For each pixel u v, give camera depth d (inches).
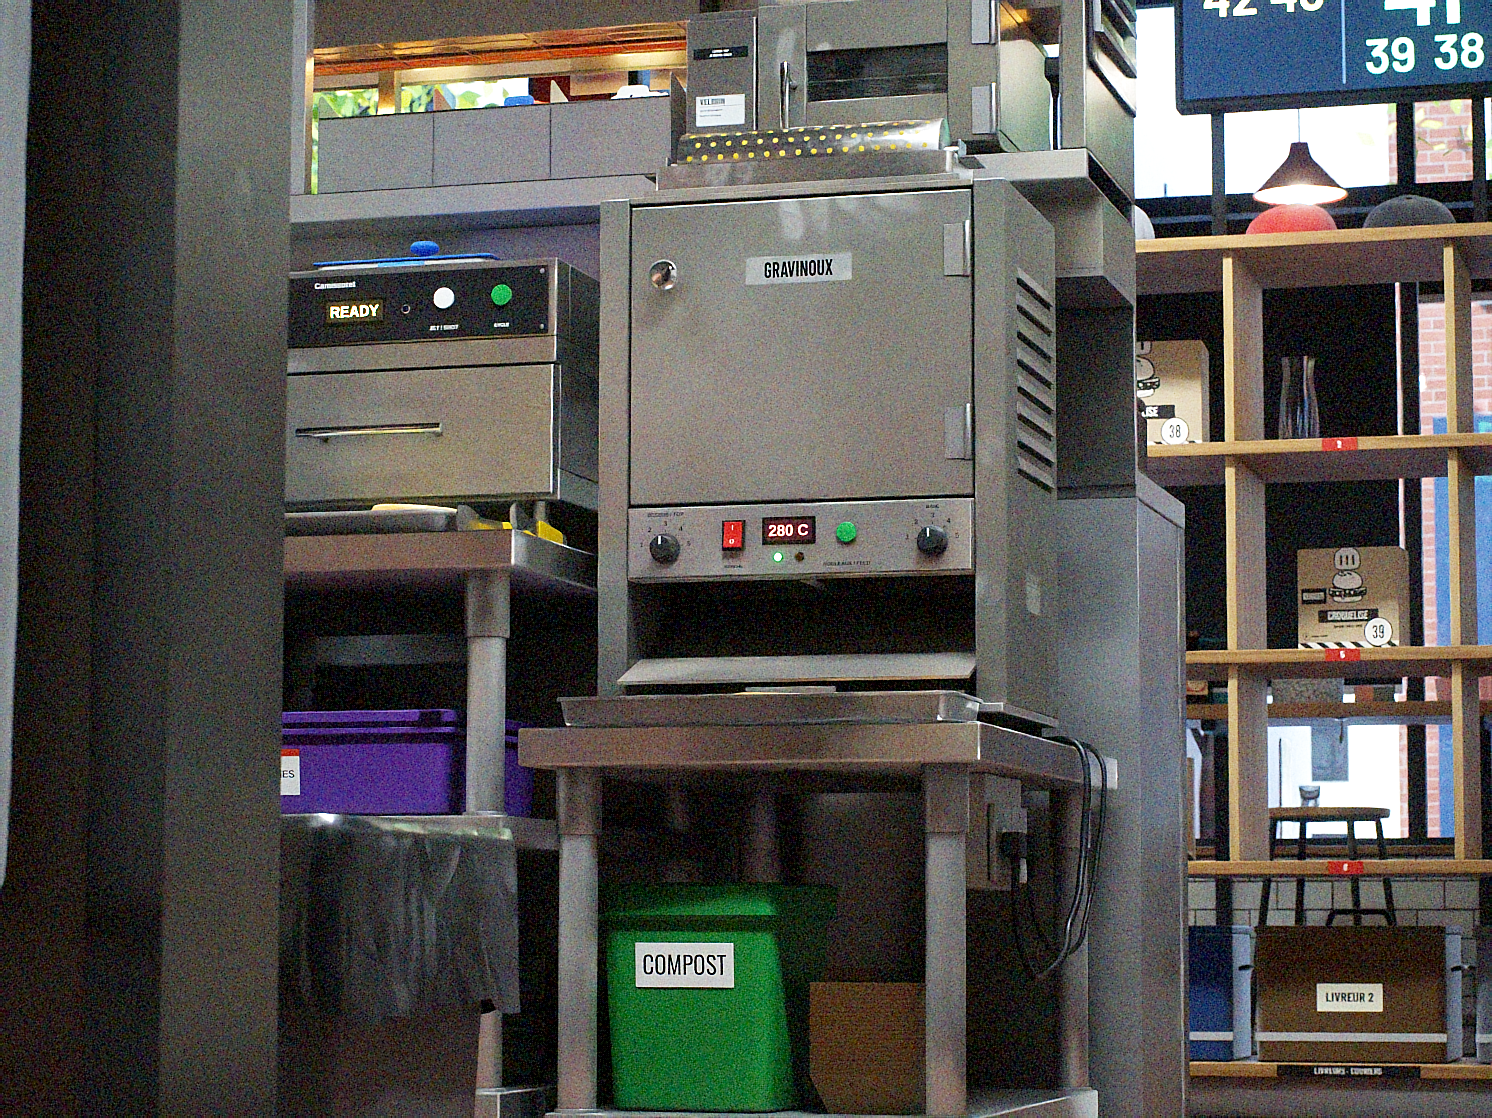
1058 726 171.96
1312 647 261.71
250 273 62.94
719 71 166.61
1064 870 166.57
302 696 178.46
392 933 79.91
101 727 59.46
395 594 158.42
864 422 150.56
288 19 64.88
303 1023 77.98
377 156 171.14
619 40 178.23
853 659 150.99
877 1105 143.52
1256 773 266.02
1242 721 259.52
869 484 150.23
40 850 59.63
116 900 59.07
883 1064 143.10
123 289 60.16
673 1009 145.71
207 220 61.24
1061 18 162.18
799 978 147.67
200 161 61.02
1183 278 272.42
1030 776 153.79
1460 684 253.14
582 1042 144.65
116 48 60.66
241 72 62.78
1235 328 261.44
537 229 172.52
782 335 151.97
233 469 62.02
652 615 156.17
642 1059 146.07
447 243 173.76
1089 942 170.49
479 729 147.09
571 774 145.60
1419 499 385.82
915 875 173.20
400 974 80.25
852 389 150.86
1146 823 172.91
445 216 170.75
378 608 165.30
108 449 59.94
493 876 86.43
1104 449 172.37
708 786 164.97
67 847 59.50
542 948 178.15
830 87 167.37
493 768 147.00
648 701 144.28
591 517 164.23
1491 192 384.48
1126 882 170.28
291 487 160.12
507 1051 153.83
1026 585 152.02
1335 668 262.03
